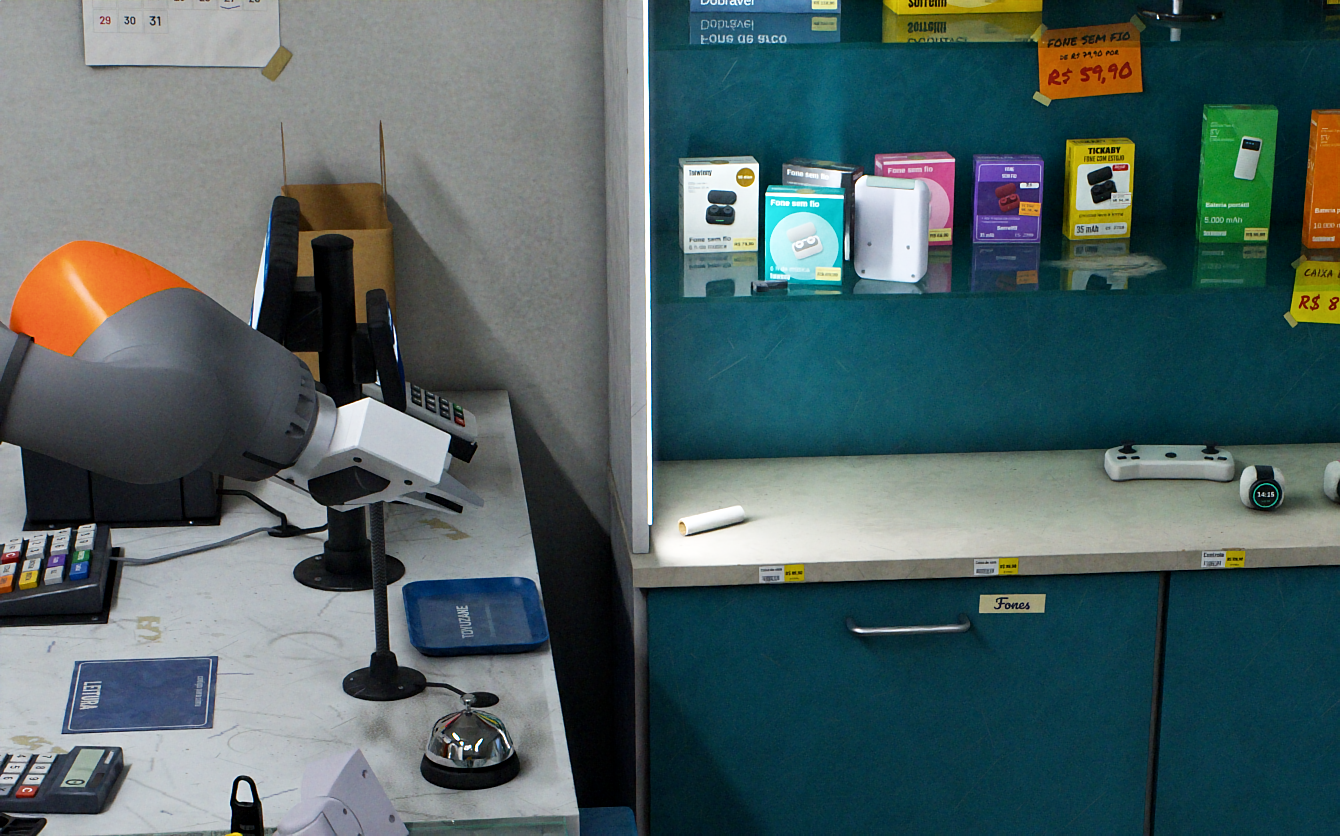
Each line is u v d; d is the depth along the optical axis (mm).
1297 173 3795
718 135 3662
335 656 2991
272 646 3009
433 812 2683
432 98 3603
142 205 3601
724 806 3637
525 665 2983
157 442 2160
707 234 3600
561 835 2668
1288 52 3731
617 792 3935
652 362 3763
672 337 3754
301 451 2279
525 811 2690
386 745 2807
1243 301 3852
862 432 3842
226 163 3596
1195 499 3741
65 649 2988
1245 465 3860
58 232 3598
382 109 3599
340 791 2540
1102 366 3857
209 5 3519
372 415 2264
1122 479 3789
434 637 3031
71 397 2122
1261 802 3750
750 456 3832
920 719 3632
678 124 3649
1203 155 3672
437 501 2388
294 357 2267
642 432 3465
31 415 2125
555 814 2687
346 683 2917
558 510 3834
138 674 2935
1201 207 3691
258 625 3056
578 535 3851
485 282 3702
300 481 2350
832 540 3580
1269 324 3870
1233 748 3713
